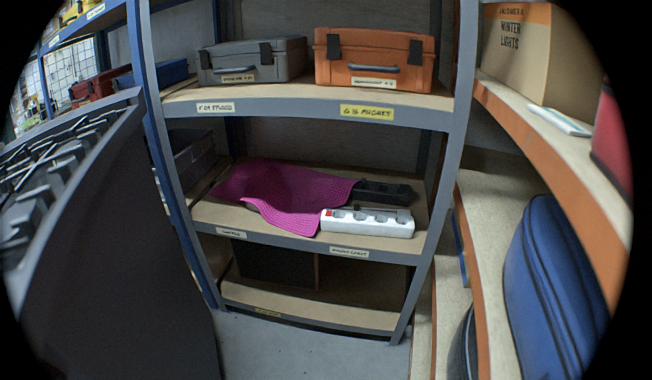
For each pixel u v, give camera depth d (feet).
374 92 1.935
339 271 3.945
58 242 0.678
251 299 3.570
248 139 3.932
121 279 1.174
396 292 3.592
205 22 3.028
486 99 1.572
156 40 3.273
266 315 3.804
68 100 3.883
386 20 2.621
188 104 2.059
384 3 2.506
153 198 2.064
